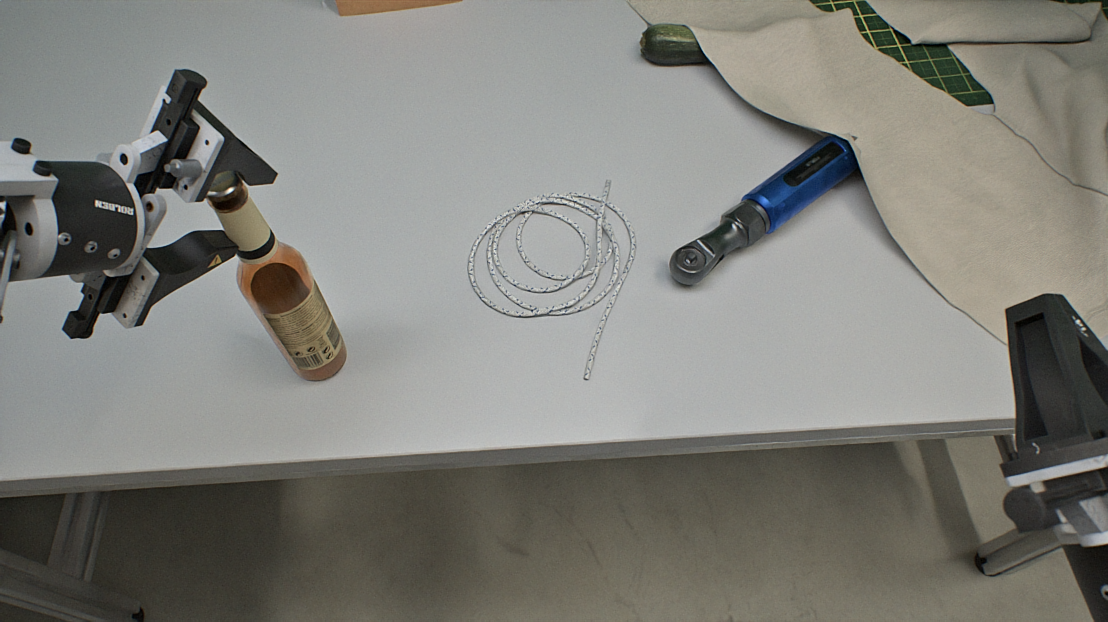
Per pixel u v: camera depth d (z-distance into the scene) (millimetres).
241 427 640
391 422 640
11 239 344
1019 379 336
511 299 693
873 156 772
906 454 1418
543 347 673
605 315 683
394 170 773
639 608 1292
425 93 825
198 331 685
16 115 815
